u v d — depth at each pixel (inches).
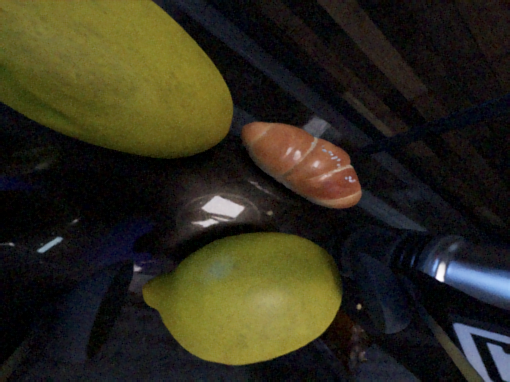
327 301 2.17
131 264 2.73
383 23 28.88
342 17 30.14
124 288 2.67
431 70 32.59
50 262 3.00
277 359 4.57
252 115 5.11
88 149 3.40
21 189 2.95
